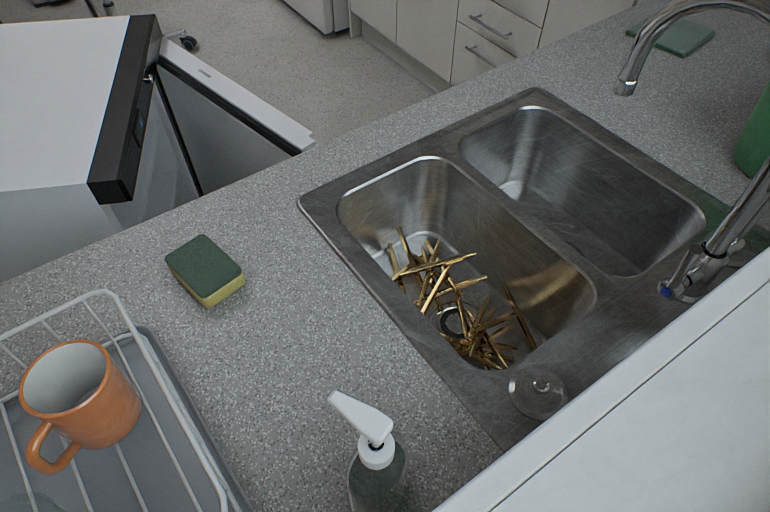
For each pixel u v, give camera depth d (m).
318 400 0.632
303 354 0.670
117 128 1.043
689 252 0.597
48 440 0.601
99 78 1.149
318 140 2.354
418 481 0.574
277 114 1.167
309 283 0.739
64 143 1.015
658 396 0.430
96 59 1.196
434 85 2.568
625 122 0.959
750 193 0.584
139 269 0.756
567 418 0.419
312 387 0.642
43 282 0.743
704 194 0.838
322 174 0.878
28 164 0.978
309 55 2.786
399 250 0.996
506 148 1.034
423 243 1.007
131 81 1.142
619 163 0.907
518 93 1.010
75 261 0.766
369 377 0.650
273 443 0.600
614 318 0.698
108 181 0.951
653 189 0.874
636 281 0.736
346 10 2.814
